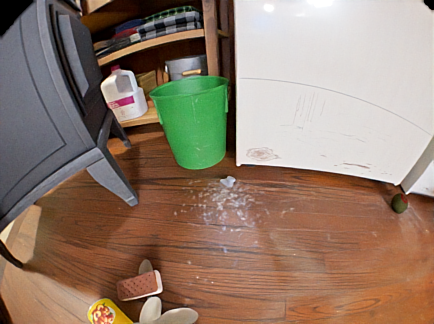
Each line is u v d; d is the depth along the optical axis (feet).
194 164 1.774
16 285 0.878
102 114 1.368
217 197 1.593
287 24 0.584
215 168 1.843
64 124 0.740
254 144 1.458
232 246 1.310
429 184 1.189
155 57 2.455
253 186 1.667
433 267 0.916
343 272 1.113
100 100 1.361
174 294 1.092
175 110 1.209
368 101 0.875
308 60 0.771
